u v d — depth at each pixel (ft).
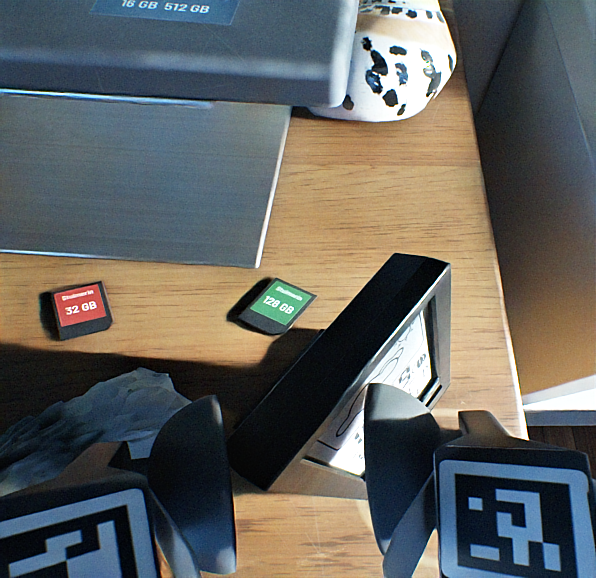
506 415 0.688
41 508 0.182
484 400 0.696
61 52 0.362
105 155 0.855
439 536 0.207
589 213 0.959
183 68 0.366
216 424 0.267
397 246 0.808
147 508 0.202
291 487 0.301
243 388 0.696
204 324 0.738
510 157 1.397
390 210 0.840
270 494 0.634
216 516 0.241
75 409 0.552
